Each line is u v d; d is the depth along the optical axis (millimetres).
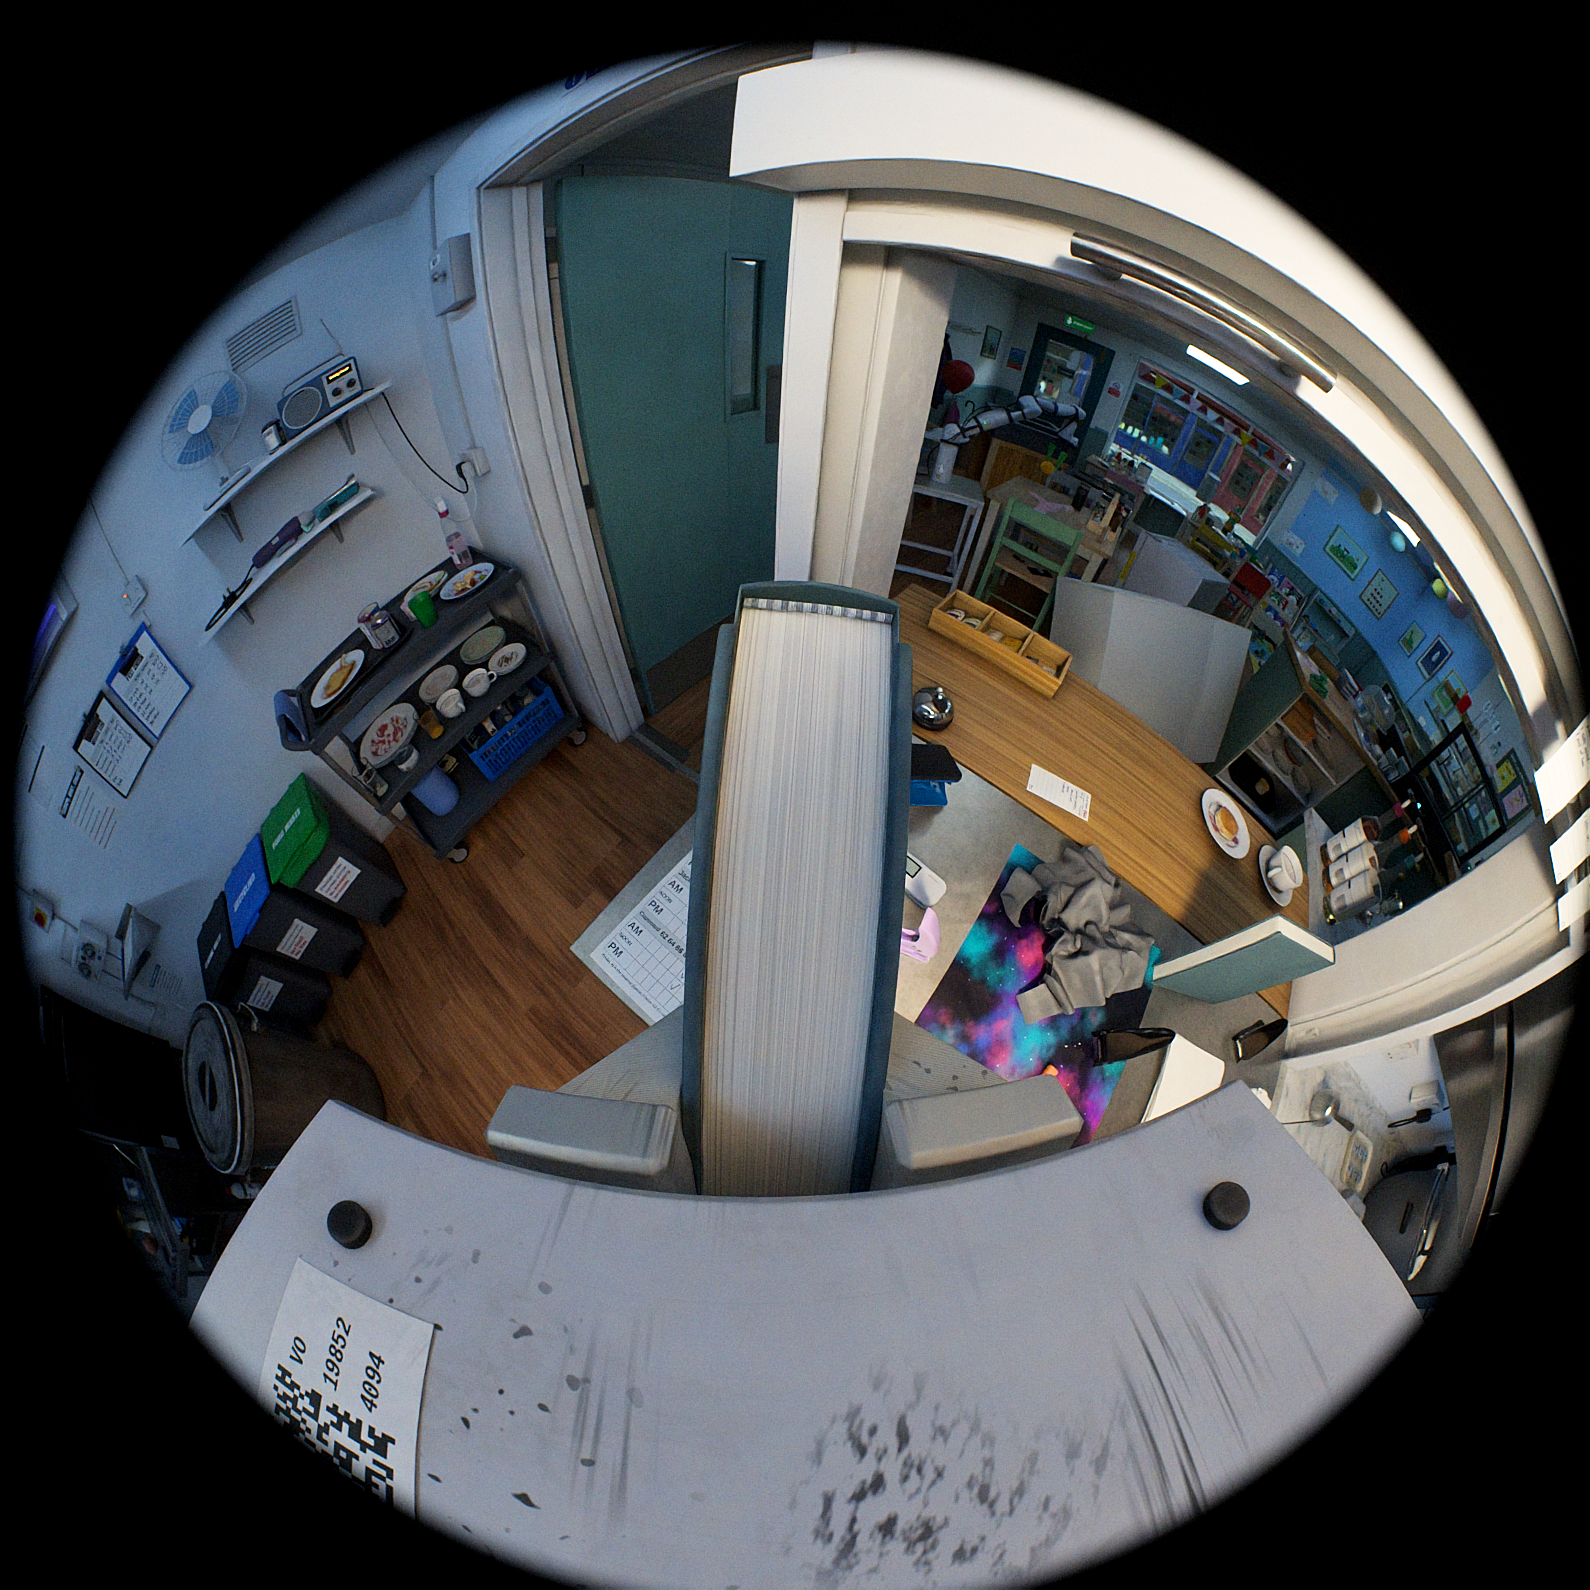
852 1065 64
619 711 1684
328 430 435
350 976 1221
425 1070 1128
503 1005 1288
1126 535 3680
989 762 737
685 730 1849
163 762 390
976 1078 61
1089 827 693
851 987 65
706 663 1930
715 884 64
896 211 118
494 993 1302
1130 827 700
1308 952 331
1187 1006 550
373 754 1101
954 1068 64
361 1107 882
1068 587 1489
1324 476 1459
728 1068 62
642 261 450
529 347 497
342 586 836
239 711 659
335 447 499
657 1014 521
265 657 683
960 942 592
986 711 793
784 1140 62
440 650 1355
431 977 1289
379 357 385
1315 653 1272
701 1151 61
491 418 657
